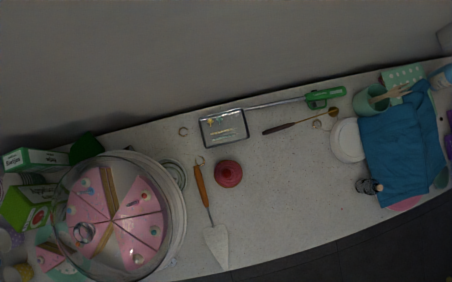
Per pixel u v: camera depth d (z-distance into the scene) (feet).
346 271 4.548
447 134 2.211
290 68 1.885
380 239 4.612
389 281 4.497
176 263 2.097
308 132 2.218
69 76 1.118
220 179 2.023
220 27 1.087
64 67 1.022
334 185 2.166
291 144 2.207
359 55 1.896
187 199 2.159
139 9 0.816
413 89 2.139
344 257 4.583
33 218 1.554
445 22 1.419
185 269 2.091
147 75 1.394
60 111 1.515
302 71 2.027
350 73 2.433
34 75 0.986
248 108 2.194
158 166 1.861
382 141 2.123
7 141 1.736
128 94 1.597
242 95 2.354
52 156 1.890
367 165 2.183
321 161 2.190
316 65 1.944
